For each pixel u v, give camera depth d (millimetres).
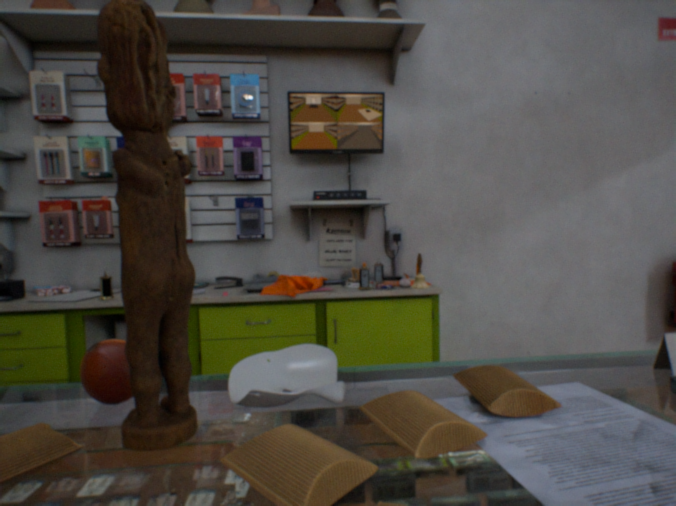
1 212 1811
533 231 2273
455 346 2266
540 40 2215
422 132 2179
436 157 2194
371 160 2160
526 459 346
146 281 363
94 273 2053
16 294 1738
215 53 2051
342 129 1994
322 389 461
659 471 324
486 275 2260
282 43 2038
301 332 1740
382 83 2143
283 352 567
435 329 1820
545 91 2234
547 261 2292
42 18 1756
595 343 2350
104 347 471
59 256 2032
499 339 2290
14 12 1705
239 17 1794
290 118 1958
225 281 1973
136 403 382
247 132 2068
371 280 2143
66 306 1620
